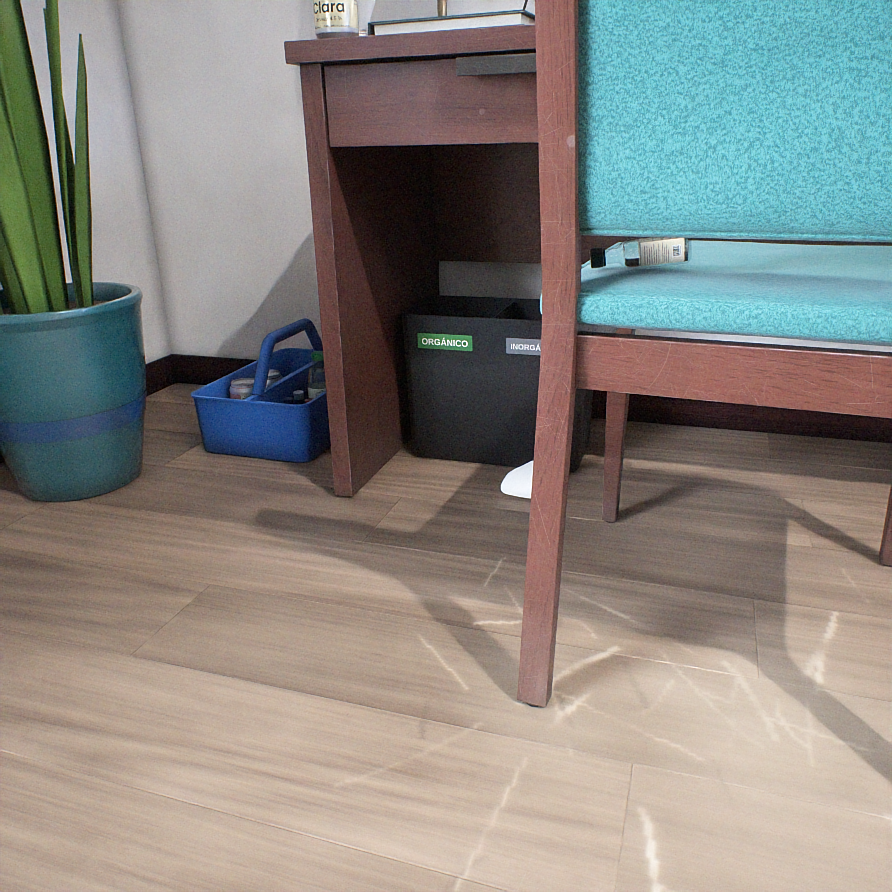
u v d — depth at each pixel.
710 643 0.988
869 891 0.661
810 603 1.067
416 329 1.481
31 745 0.845
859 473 1.468
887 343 0.701
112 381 1.374
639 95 0.670
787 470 1.489
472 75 1.063
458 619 1.050
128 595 1.124
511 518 1.326
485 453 1.536
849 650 0.968
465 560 1.197
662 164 0.689
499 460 1.532
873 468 1.489
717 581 1.125
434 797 0.766
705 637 1.000
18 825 0.745
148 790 0.783
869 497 1.371
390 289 1.488
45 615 1.080
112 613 1.081
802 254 0.938
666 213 0.709
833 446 1.597
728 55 0.630
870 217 0.649
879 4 0.577
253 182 1.861
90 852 0.715
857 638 0.991
